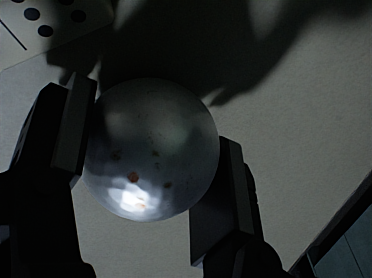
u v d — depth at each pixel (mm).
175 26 133
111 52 136
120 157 120
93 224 209
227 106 165
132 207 125
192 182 126
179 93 129
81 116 118
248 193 143
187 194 127
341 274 1930
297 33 145
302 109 175
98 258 235
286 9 137
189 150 123
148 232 225
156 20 130
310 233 264
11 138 155
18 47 119
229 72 152
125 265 248
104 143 121
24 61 132
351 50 156
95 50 134
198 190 129
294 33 145
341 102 176
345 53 156
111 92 130
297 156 199
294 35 145
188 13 131
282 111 173
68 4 112
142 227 220
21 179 96
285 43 147
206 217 139
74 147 110
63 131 112
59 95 124
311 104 174
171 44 138
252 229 127
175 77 149
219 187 139
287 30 143
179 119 123
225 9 132
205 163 127
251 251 120
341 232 2042
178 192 124
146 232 224
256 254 120
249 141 184
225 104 164
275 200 226
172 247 243
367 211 1762
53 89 125
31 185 96
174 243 239
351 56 158
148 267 256
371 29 150
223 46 143
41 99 120
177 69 146
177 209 130
